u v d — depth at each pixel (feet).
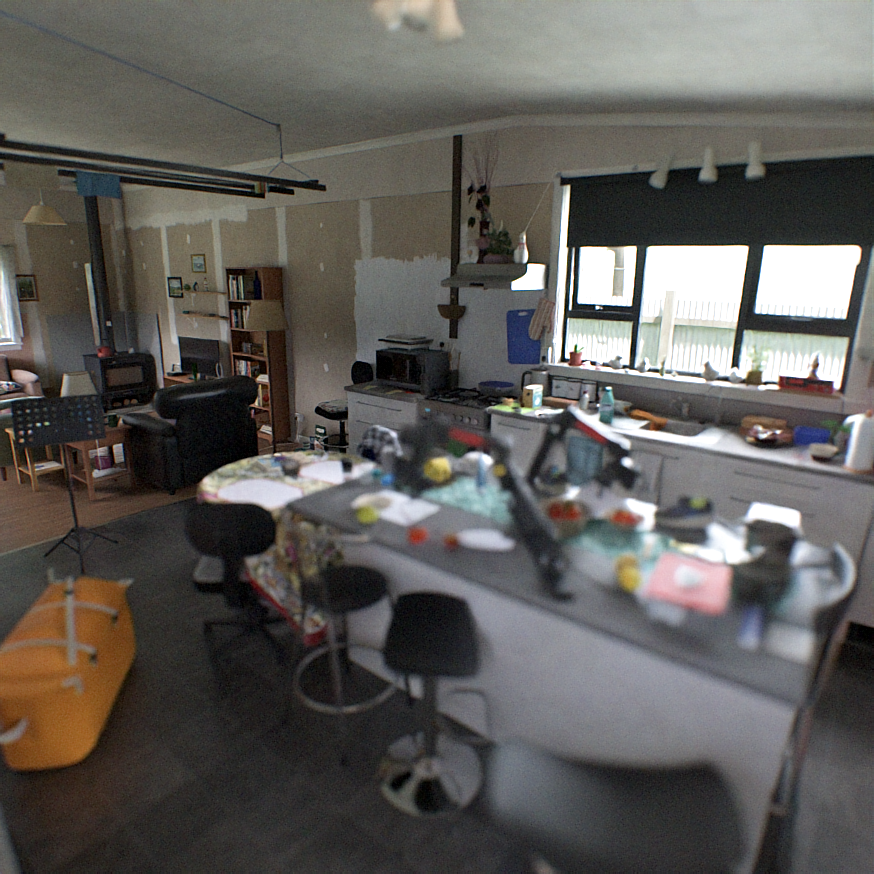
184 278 23.661
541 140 13.185
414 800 6.757
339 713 7.237
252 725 7.934
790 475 9.676
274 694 8.539
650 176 11.697
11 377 23.331
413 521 7.319
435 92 11.666
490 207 14.356
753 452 10.115
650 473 11.029
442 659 6.404
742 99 9.647
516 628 7.079
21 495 15.826
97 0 7.584
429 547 6.633
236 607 8.488
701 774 4.047
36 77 10.650
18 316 23.925
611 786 4.105
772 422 11.013
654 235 12.016
